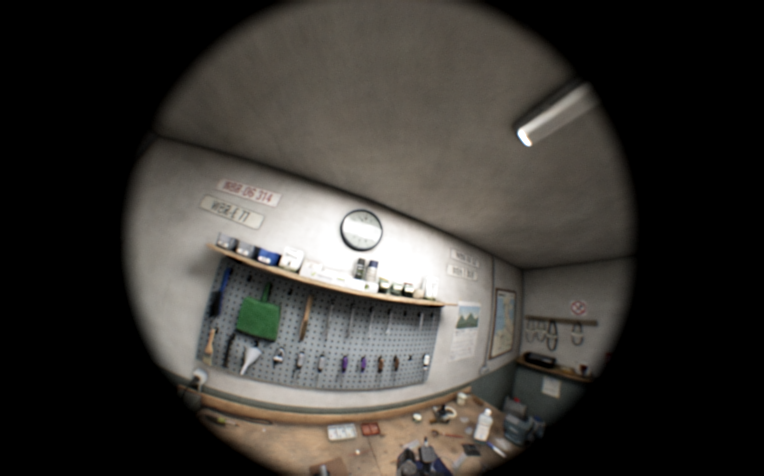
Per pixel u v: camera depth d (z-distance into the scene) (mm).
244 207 709
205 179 616
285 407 484
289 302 677
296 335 639
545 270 1555
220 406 323
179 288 433
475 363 1073
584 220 550
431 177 714
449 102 352
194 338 404
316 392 584
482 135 420
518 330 1536
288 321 646
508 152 439
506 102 284
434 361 923
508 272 1687
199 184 592
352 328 768
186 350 359
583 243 758
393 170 730
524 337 1480
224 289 544
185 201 534
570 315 1041
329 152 674
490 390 1064
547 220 706
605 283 771
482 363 1109
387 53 252
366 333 755
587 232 626
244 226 688
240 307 559
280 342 593
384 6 143
